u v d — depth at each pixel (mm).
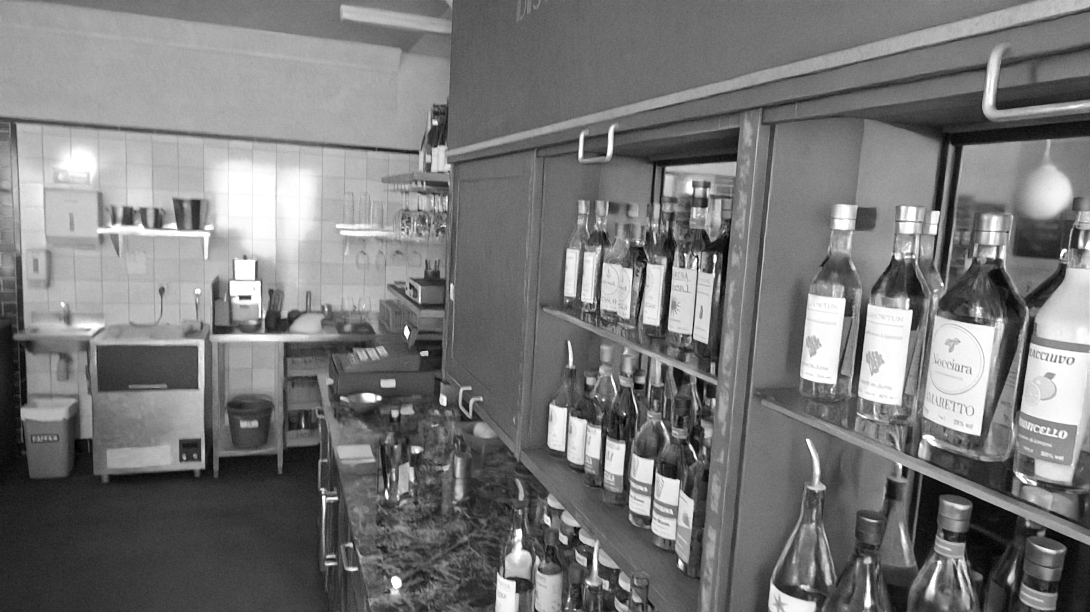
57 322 4716
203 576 3412
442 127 3053
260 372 5194
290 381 4716
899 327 881
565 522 1787
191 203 4680
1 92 4459
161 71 4728
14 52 4452
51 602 3130
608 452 1597
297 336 4630
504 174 2108
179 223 4707
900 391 890
